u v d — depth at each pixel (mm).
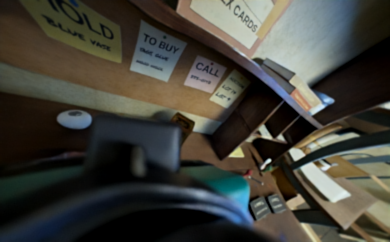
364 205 778
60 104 337
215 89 437
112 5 219
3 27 236
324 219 504
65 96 335
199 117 542
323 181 675
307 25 331
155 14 116
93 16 225
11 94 314
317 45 385
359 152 1919
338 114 446
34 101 319
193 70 368
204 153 526
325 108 478
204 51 328
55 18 227
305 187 560
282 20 305
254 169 614
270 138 480
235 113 522
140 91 376
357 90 433
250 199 452
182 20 125
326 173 937
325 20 337
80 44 249
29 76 295
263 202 447
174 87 398
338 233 1754
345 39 399
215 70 382
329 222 495
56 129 289
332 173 947
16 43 248
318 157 539
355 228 1678
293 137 578
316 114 499
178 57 326
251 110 446
